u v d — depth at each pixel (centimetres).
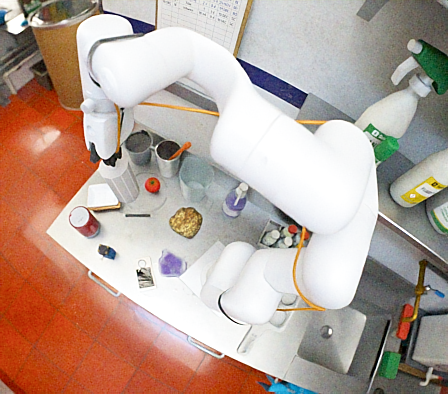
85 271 149.0
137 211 87.4
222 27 44.8
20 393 97.4
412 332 89.4
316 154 21.8
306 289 31.1
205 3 41.6
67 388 111.6
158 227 86.4
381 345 80.8
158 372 130.0
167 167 87.7
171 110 78.5
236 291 43.2
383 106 31.1
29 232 150.4
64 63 156.7
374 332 89.9
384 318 89.3
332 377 71.6
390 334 81.8
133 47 23.1
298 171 21.6
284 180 22.3
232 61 26.7
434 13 24.4
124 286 75.2
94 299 142.4
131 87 23.5
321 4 33.7
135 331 139.2
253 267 44.9
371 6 25.8
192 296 78.1
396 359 73.4
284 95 53.9
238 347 72.9
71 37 140.9
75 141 190.1
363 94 43.2
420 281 61.4
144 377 126.7
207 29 46.6
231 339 73.8
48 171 173.7
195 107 72.0
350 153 23.3
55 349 121.3
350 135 24.9
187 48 27.6
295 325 79.1
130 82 23.1
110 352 129.5
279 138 21.8
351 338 96.1
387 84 38.6
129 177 56.8
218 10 41.9
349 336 96.4
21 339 117.4
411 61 23.7
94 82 26.9
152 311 73.5
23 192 161.7
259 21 42.0
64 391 110.1
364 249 28.4
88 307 139.2
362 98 44.0
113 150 43.0
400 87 37.4
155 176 94.8
